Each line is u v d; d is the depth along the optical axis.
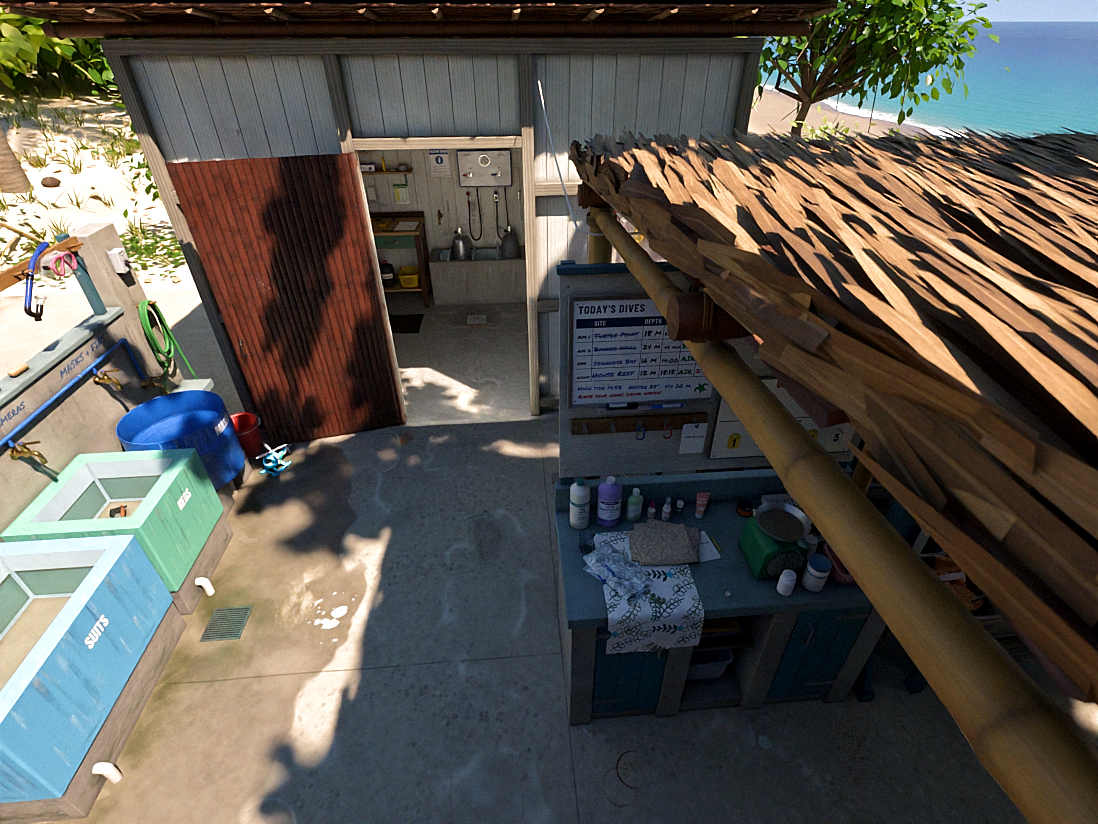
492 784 2.346
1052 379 0.292
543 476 3.931
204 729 2.529
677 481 2.443
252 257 3.441
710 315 0.774
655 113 3.403
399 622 2.978
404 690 2.675
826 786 2.339
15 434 2.693
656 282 1.142
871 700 2.621
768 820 2.239
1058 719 0.337
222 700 2.637
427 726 2.539
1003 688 0.357
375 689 2.679
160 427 3.643
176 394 3.621
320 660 2.801
